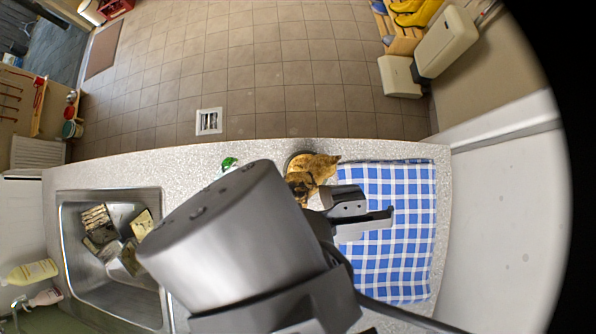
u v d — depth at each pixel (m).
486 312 0.179
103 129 1.660
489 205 0.209
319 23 1.124
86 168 0.529
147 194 0.465
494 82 0.408
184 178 0.439
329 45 1.125
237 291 0.052
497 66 0.361
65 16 1.354
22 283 0.459
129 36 1.564
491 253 0.196
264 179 0.055
